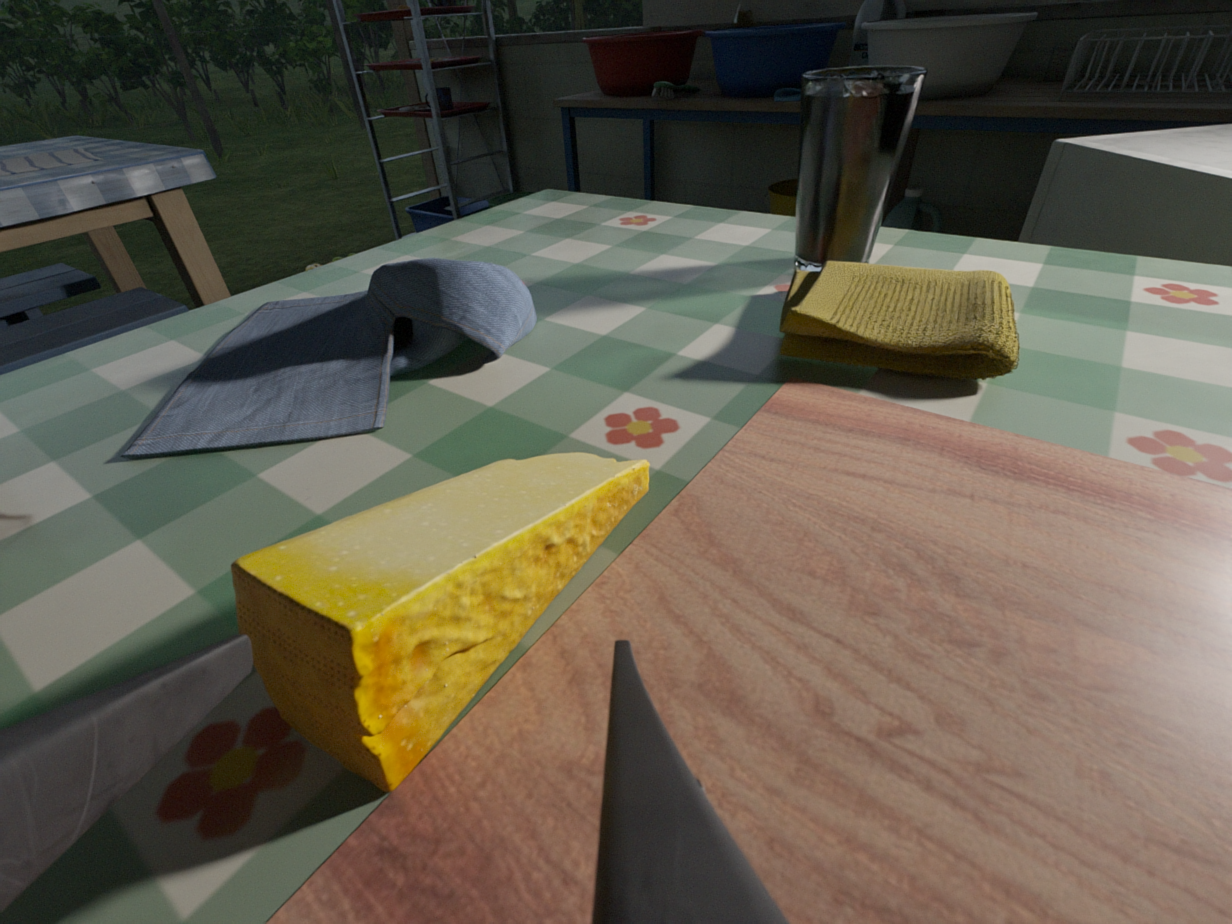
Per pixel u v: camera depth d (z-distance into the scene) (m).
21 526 0.304
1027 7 1.554
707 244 0.604
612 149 2.479
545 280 0.548
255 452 0.347
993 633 0.220
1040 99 1.302
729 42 1.556
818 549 0.259
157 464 0.343
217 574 0.269
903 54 1.363
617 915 0.059
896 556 0.253
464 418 0.363
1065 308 0.437
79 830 0.099
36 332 1.368
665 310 0.477
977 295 0.402
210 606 0.254
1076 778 0.178
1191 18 1.408
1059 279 0.480
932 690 0.203
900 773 0.182
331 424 0.361
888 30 1.362
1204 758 0.181
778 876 0.163
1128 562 0.243
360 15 2.433
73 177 1.212
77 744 0.099
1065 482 0.284
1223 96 1.194
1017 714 0.195
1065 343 0.394
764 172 2.166
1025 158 1.717
